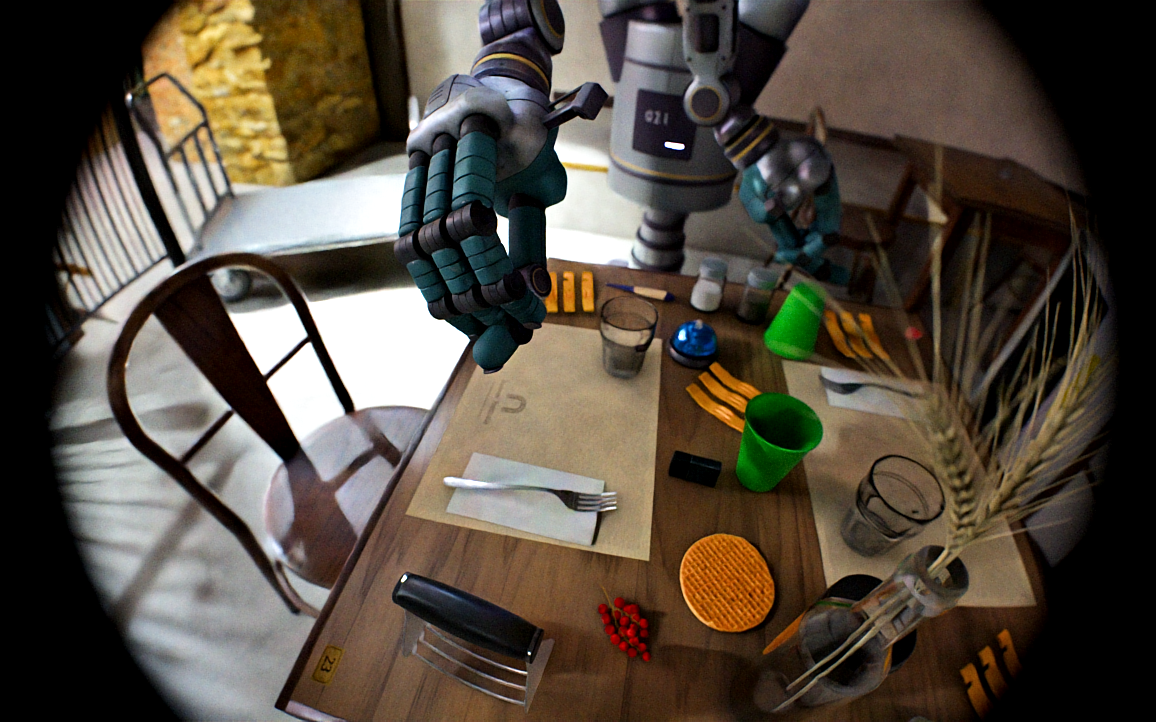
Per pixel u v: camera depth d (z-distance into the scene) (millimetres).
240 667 968
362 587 447
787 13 877
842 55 2747
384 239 1959
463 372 681
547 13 456
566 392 660
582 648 419
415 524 502
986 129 2768
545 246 454
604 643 423
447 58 3289
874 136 2999
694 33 629
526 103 393
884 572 479
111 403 567
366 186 2279
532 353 718
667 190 1139
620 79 1078
